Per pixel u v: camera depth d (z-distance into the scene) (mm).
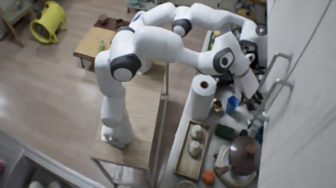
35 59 2605
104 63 808
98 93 2333
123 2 3263
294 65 400
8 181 989
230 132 1162
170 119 2183
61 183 1186
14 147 1088
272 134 440
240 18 1160
